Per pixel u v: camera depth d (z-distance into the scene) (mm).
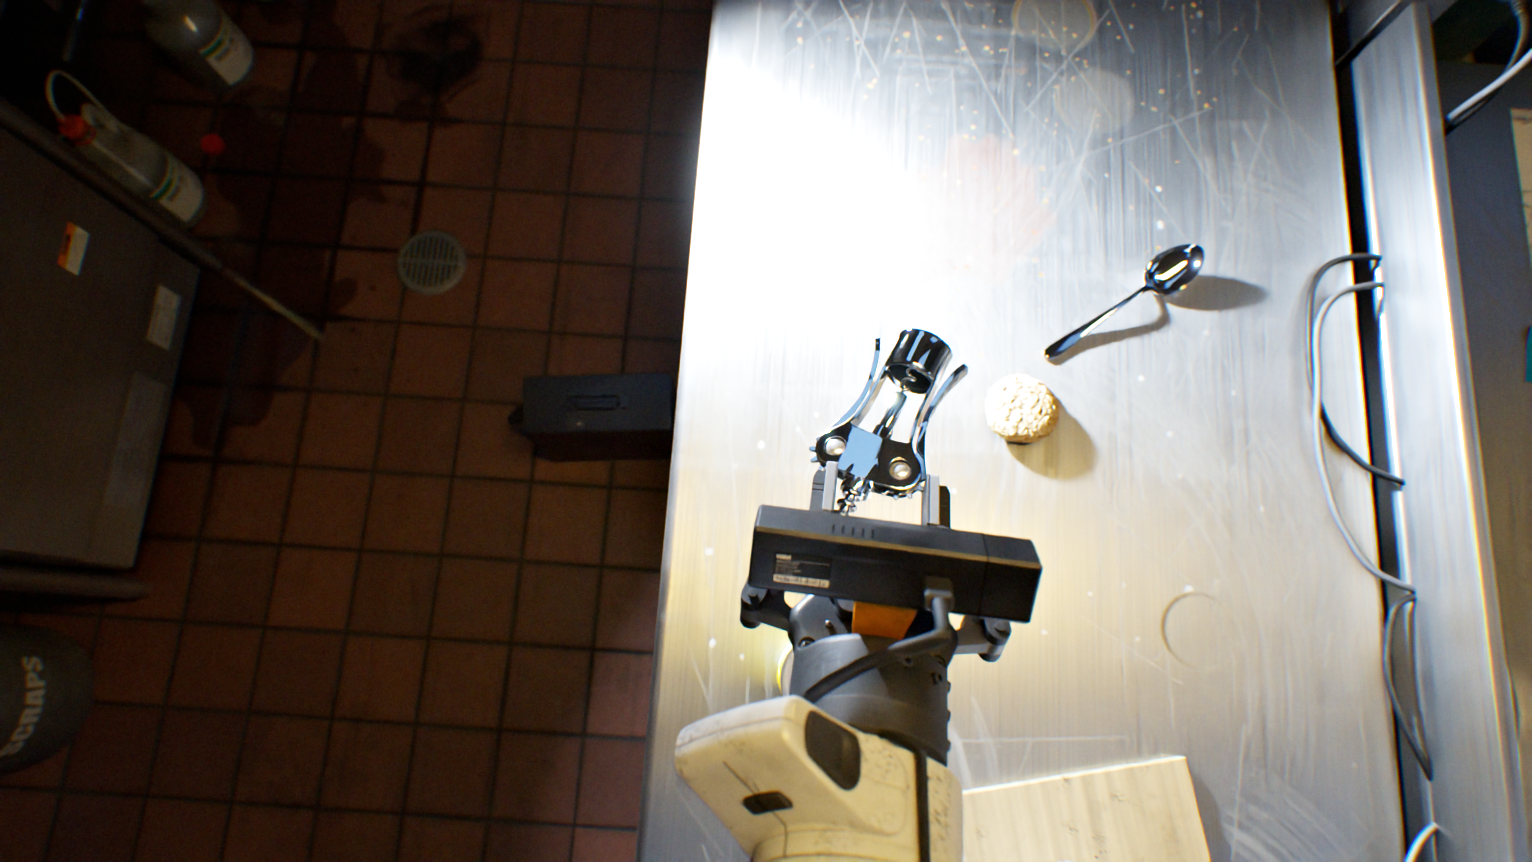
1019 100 1032
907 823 358
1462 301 884
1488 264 991
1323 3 1065
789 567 397
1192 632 897
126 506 1679
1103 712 879
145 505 1735
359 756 1712
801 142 1017
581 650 1761
